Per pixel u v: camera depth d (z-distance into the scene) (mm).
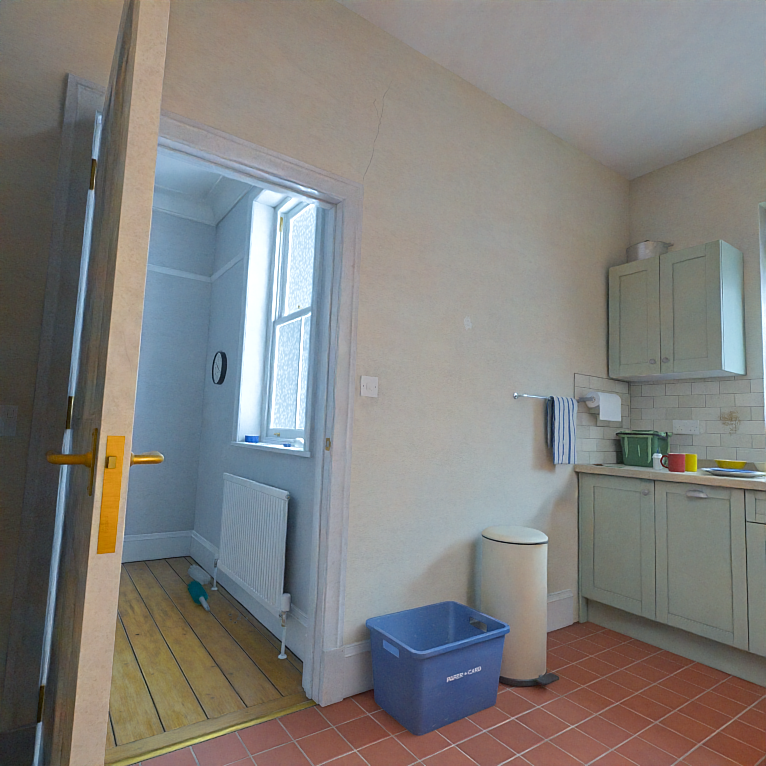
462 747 1660
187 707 1829
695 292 2744
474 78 2524
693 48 2276
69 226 1478
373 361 2115
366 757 1590
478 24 2191
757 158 2822
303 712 1827
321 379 2086
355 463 2036
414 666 1712
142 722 1727
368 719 1799
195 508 3963
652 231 3286
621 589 2653
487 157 2606
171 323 3935
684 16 2107
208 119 1756
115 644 2318
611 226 3286
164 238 3938
